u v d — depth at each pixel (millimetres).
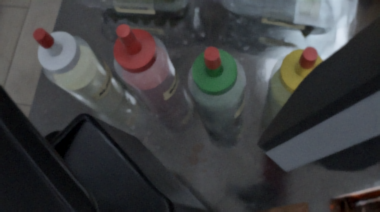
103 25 597
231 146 527
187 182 521
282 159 65
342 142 52
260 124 530
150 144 541
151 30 585
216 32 572
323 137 54
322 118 51
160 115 549
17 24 1652
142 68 402
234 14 576
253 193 508
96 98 493
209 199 512
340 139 52
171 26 583
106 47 586
